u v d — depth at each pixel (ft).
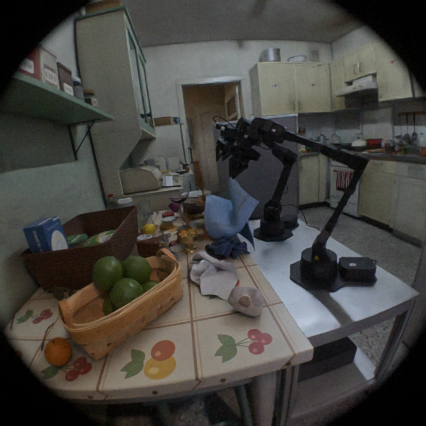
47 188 2.368
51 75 1.850
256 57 9.685
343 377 2.436
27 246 1.892
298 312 1.964
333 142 10.830
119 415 2.632
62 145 2.813
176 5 6.211
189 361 1.076
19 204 1.862
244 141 2.326
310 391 2.364
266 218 3.739
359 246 6.504
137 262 1.456
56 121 2.637
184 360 1.084
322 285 2.239
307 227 3.844
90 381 0.972
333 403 2.180
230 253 2.126
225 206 2.600
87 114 2.636
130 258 1.469
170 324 1.352
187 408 2.753
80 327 1.024
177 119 8.347
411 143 6.383
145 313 1.246
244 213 2.211
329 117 10.997
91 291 1.370
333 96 9.512
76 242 2.098
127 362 1.091
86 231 2.861
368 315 1.761
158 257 1.676
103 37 3.343
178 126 8.273
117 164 4.008
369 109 8.596
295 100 9.512
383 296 1.939
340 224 8.341
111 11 3.206
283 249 3.182
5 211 1.661
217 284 1.694
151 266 1.691
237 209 2.254
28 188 2.025
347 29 8.149
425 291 2.662
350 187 1.956
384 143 7.416
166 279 1.373
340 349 2.549
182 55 9.220
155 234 2.965
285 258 2.933
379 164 6.908
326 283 2.259
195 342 1.195
